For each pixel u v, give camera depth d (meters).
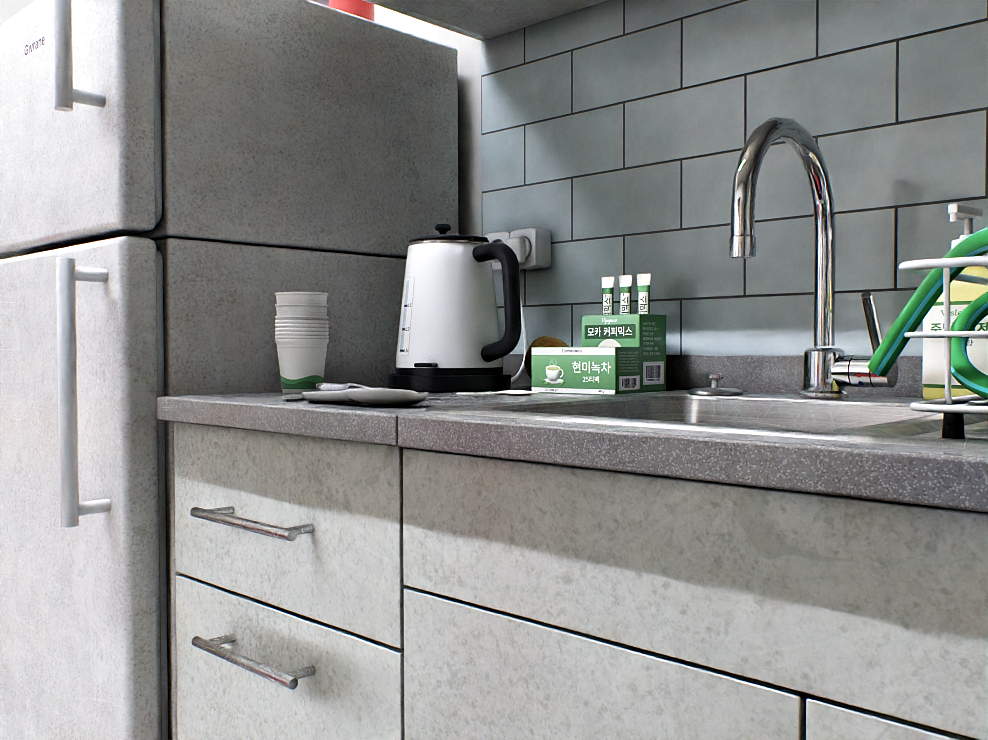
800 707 0.599
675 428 0.680
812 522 0.589
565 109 1.453
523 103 1.514
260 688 1.047
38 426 1.358
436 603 0.839
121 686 1.180
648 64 1.344
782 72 1.201
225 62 1.259
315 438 0.964
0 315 1.459
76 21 1.236
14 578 1.439
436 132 1.546
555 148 1.468
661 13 1.327
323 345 1.238
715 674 0.641
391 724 0.886
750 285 1.238
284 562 1.008
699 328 1.294
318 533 0.963
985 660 0.520
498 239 1.510
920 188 1.084
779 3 1.202
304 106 1.354
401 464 0.873
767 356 1.212
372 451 0.898
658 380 1.277
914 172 1.089
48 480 1.335
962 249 0.585
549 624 0.756
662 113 1.329
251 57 1.288
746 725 0.625
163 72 1.203
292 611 1.000
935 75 1.070
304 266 1.358
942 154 1.067
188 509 1.155
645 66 1.347
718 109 1.266
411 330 1.284
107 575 1.203
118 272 1.164
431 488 0.840
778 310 1.211
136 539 1.178
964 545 0.527
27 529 1.396
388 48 1.468
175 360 1.213
